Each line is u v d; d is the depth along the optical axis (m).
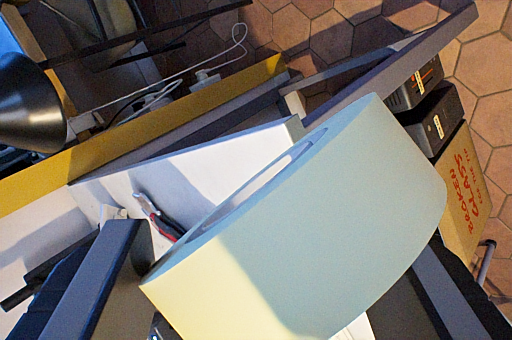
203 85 1.227
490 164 1.133
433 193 0.056
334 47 1.258
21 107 0.659
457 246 0.985
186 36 1.658
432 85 1.004
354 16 1.170
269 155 0.395
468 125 1.121
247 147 0.411
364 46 1.196
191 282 0.050
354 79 1.115
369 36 1.171
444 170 0.959
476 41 1.004
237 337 0.051
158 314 0.829
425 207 0.053
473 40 1.010
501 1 0.934
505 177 1.124
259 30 1.408
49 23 1.583
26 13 1.500
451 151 1.004
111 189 0.693
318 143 0.057
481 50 1.007
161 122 1.022
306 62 1.349
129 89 1.792
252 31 1.430
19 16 0.945
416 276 0.059
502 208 1.175
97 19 0.994
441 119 0.979
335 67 1.099
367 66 1.220
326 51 1.282
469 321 0.051
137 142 0.969
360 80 0.574
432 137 0.926
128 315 0.063
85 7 1.169
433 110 0.953
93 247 0.064
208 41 1.592
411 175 0.054
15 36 0.939
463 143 1.071
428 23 1.057
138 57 1.507
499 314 0.057
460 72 1.064
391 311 0.065
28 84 0.664
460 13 0.863
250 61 1.504
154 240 0.685
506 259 1.246
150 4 1.701
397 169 0.053
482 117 1.085
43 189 0.811
